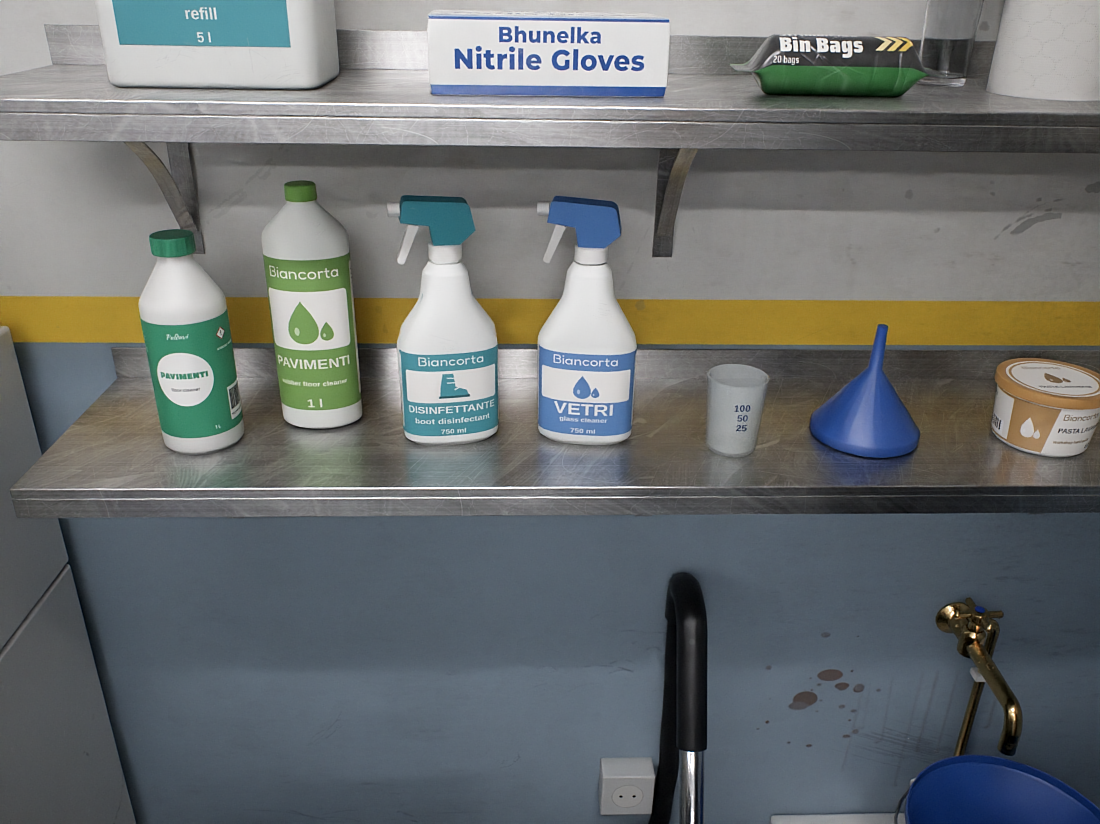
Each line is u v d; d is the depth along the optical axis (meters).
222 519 1.264
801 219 1.111
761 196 1.097
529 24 0.798
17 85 0.829
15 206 1.069
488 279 1.129
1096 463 1.003
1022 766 1.319
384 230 1.098
